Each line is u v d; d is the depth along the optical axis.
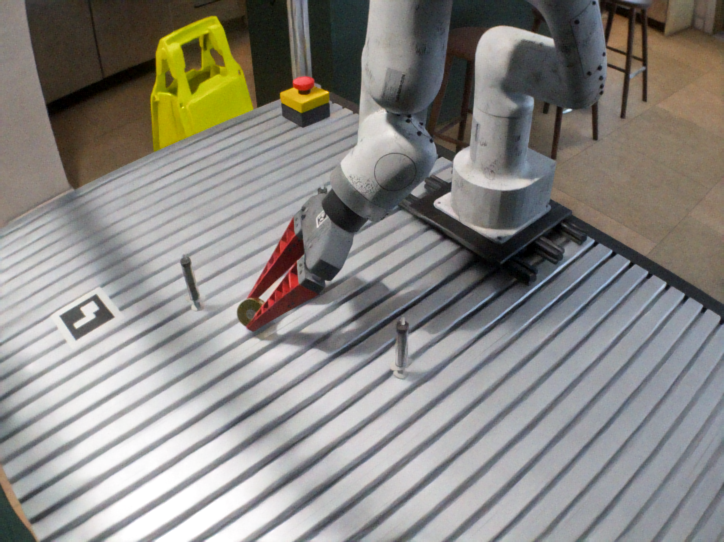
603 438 0.656
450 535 0.582
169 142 1.640
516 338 0.788
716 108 3.261
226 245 0.916
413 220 0.968
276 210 0.987
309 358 0.754
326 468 0.641
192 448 0.663
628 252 0.897
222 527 0.599
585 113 3.111
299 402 0.705
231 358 0.754
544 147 2.839
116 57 3.346
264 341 0.775
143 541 0.575
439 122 2.988
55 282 0.870
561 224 0.912
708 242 2.316
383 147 0.629
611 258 0.901
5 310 0.824
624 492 0.616
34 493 0.607
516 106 0.777
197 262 0.889
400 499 0.618
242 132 1.169
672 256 2.252
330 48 2.304
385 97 0.591
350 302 0.824
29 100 2.128
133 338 0.783
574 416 0.683
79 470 0.629
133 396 0.709
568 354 0.765
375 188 0.648
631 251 0.899
